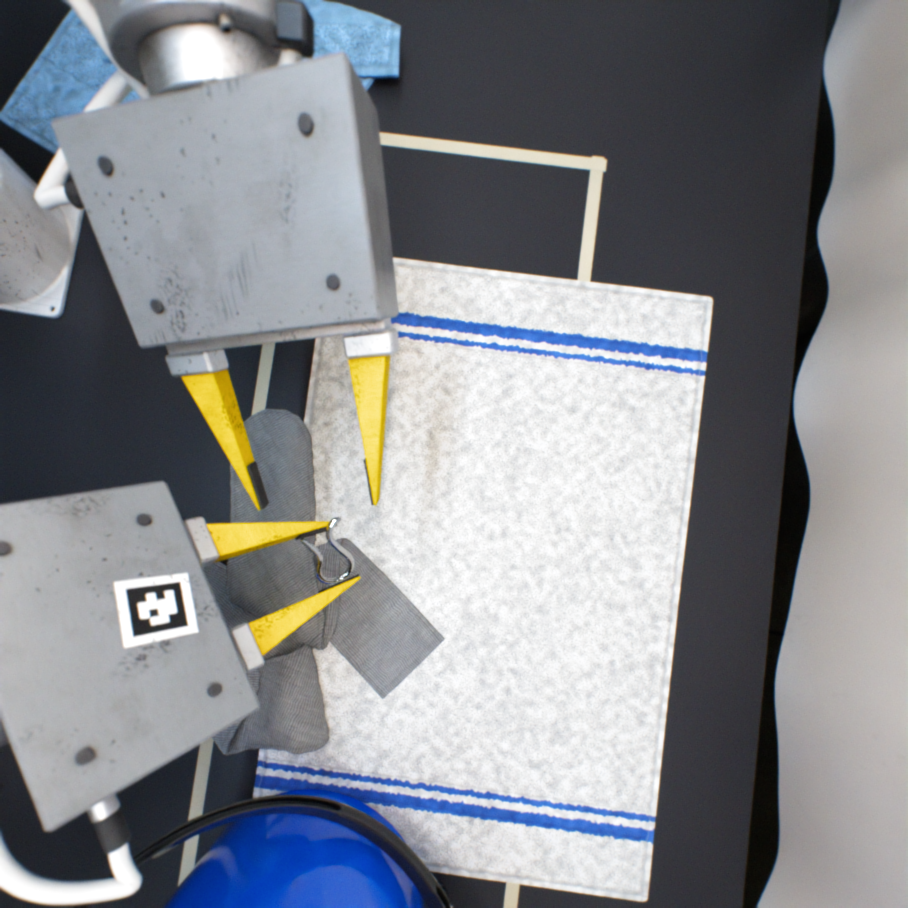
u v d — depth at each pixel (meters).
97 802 0.167
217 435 0.261
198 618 0.211
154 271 0.198
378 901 0.289
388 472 0.399
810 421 0.386
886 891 0.298
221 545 0.249
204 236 0.188
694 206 0.409
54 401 0.408
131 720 0.181
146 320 0.211
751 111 0.412
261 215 0.181
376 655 0.390
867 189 0.363
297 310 0.199
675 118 0.413
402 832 0.387
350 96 0.158
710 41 0.415
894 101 0.359
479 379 0.401
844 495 0.366
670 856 0.388
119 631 0.188
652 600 0.393
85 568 0.188
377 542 0.397
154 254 0.195
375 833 0.329
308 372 0.407
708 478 0.400
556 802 0.387
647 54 0.415
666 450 0.397
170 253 0.194
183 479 0.405
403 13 0.419
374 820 0.334
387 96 0.416
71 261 0.410
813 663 0.360
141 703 0.185
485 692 0.391
